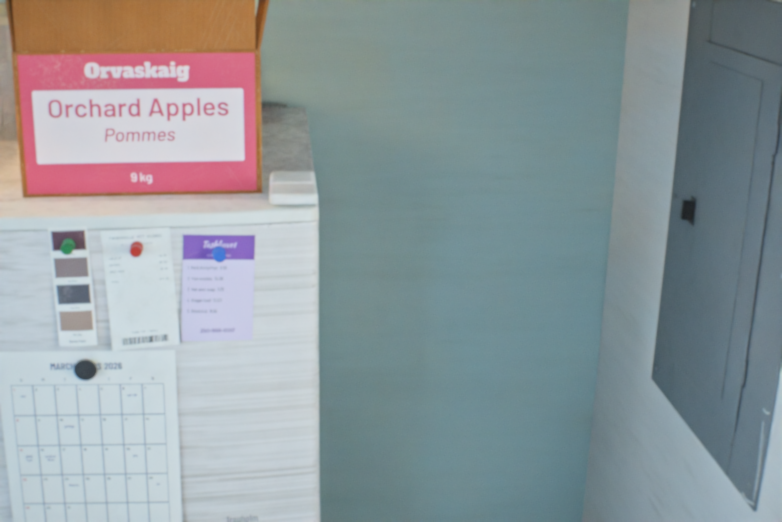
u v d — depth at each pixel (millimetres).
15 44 1232
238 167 1320
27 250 1206
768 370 1385
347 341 2104
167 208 1237
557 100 1993
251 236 1246
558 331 2148
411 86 1954
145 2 1236
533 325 2137
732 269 1485
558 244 2087
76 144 1281
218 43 1267
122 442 1299
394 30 1917
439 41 1933
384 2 1899
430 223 2044
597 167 2044
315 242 1270
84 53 1248
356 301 2079
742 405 1467
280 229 1252
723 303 1518
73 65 1250
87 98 1265
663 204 1792
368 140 1978
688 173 1661
